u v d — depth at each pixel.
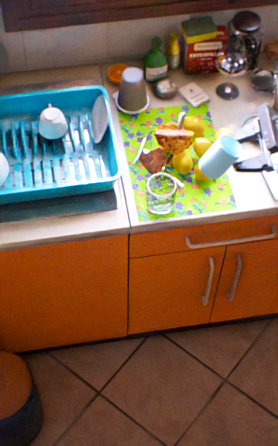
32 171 2.112
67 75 2.306
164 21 2.239
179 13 2.190
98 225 2.015
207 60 2.273
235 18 2.209
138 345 2.807
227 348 2.806
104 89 2.167
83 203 2.049
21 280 2.203
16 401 2.311
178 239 2.155
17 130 2.176
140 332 2.664
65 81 2.287
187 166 2.072
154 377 2.739
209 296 2.512
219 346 2.809
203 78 2.310
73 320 2.491
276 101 2.213
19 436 2.460
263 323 2.864
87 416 2.656
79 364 2.760
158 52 2.208
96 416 2.657
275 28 2.341
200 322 2.679
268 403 2.695
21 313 2.384
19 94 2.151
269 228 2.191
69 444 2.602
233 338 2.828
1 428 2.367
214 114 2.233
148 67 2.239
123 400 2.690
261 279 2.469
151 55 2.216
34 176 2.103
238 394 2.710
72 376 2.735
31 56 2.268
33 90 2.267
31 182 2.077
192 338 2.825
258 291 2.544
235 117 2.228
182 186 2.078
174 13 2.187
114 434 2.624
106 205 2.047
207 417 2.663
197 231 2.135
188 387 2.721
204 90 2.284
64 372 2.742
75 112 2.216
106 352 2.788
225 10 2.243
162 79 2.261
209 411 2.675
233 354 2.793
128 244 2.161
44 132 2.093
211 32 2.181
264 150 1.793
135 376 2.740
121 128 2.196
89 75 2.308
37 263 2.135
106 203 2.051
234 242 2.149
